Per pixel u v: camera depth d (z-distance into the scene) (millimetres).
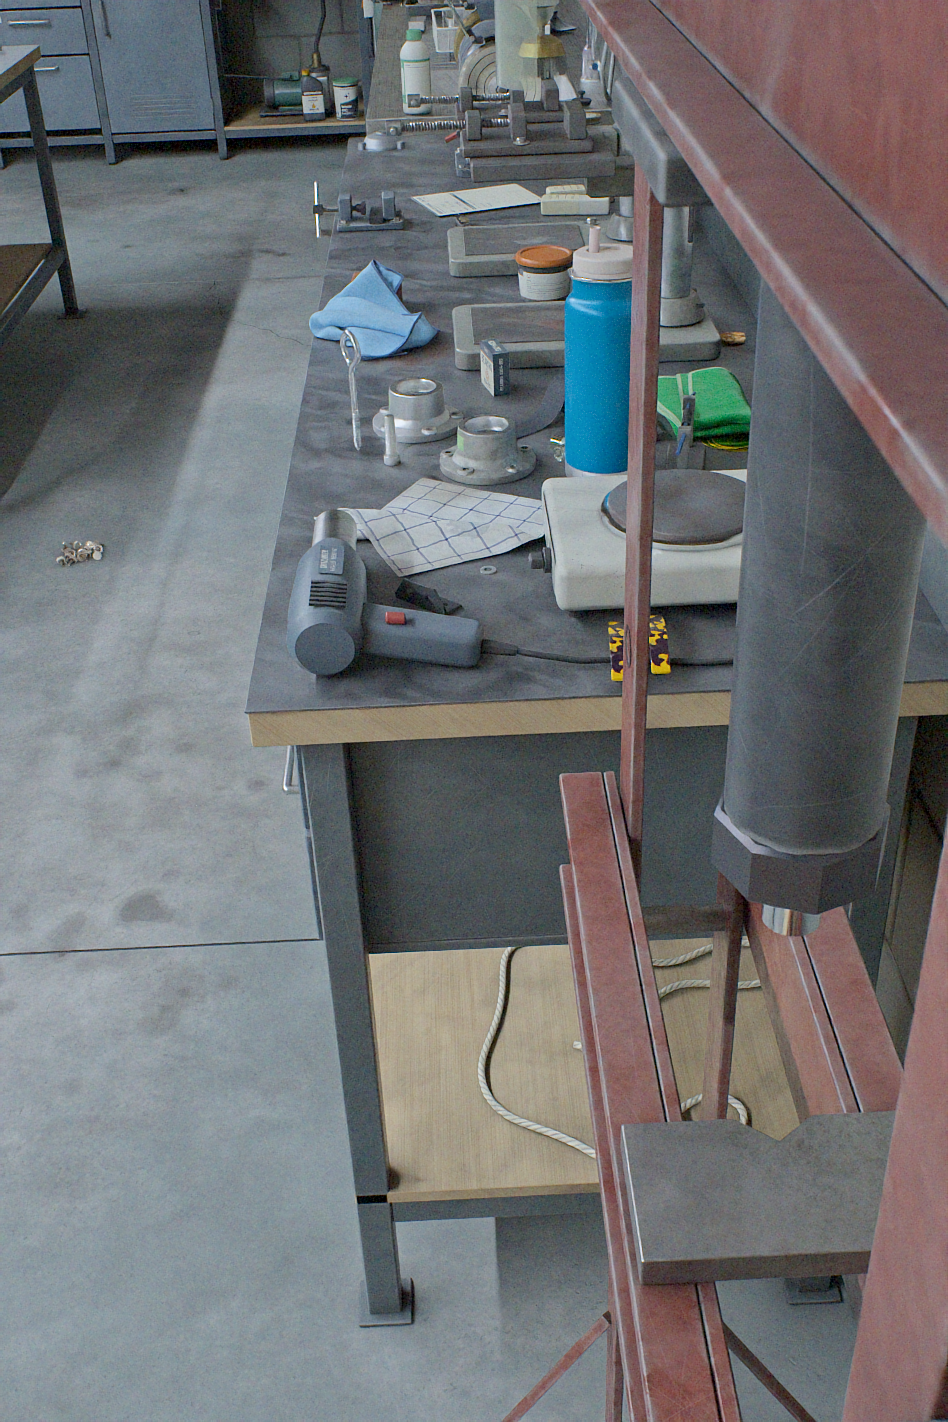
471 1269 1829
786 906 693
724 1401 698
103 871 2519
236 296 5243
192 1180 1960
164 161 7104
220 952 2336
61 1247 1877
